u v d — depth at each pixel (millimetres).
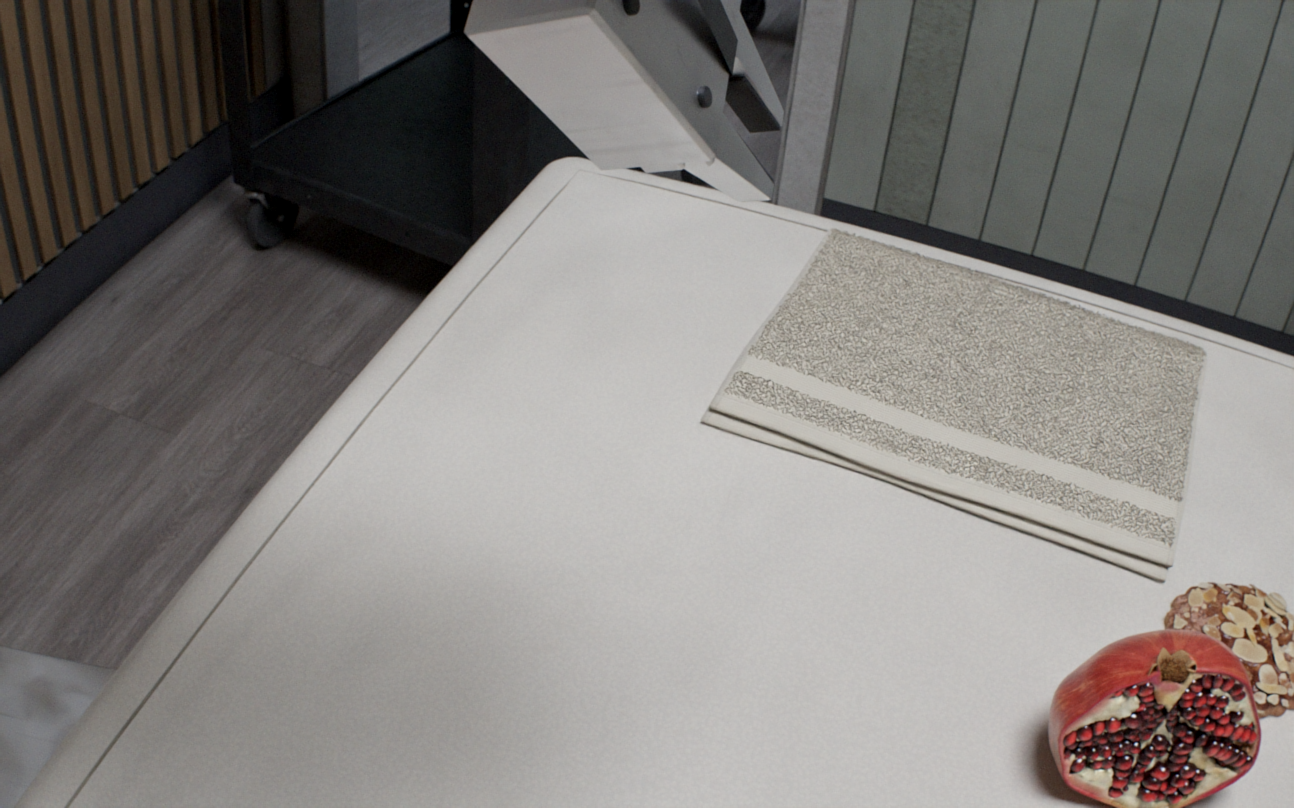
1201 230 1984
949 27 1932
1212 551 739
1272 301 2009
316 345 1959
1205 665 546
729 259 934
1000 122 2001
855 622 677
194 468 1726
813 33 2016
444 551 689
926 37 1956
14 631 1465
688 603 677
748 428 782
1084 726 565
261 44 2269
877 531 731
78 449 1730
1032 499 746
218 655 620
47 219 1827
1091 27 1851
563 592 675
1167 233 2010
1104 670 565
